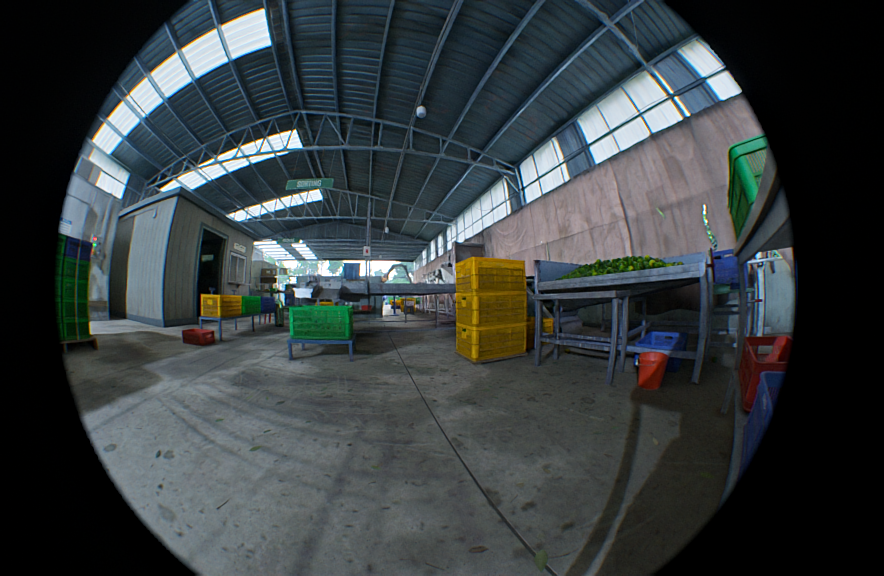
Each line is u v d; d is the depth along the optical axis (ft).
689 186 3.271
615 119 6.271
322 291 7.383
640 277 3.130
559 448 1.729
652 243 5.814
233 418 1.909
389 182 24.149
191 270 8.176
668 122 3.177
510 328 5.933
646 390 2.170
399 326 14.285
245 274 15.699
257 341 7.067
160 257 5.455
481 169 18.665
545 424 2.335
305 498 1.055
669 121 3.089
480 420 2.758
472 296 5.784
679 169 3.482
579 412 2.386
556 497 1.007
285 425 2.219
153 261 5.209
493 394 3.645
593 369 3.936
